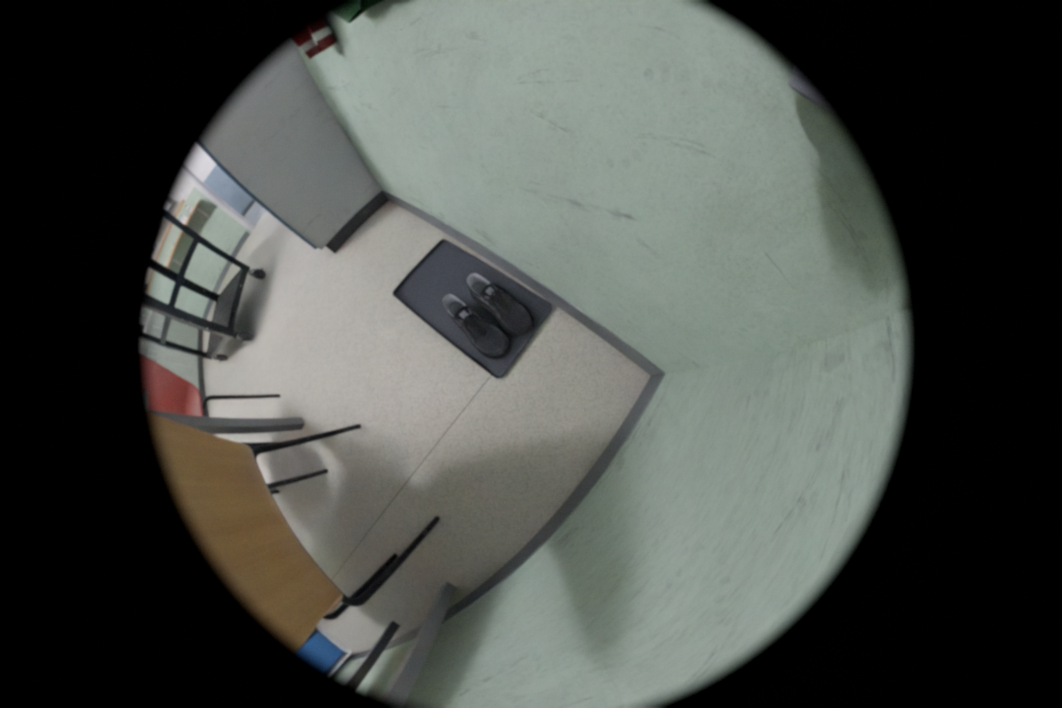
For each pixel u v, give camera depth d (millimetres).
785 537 68
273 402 646
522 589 353
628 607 154
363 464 600
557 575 326
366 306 755
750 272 196
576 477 596
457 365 691
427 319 730
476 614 344
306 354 707
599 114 168
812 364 149
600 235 351
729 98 64
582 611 197
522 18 72
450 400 662
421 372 686
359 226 873
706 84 68
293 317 757
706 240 218
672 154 160
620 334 606
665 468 342
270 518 132
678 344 443
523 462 612
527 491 588
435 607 350
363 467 597
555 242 455
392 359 698
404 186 668
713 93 71
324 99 279
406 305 742
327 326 738
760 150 84
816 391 128
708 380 388
